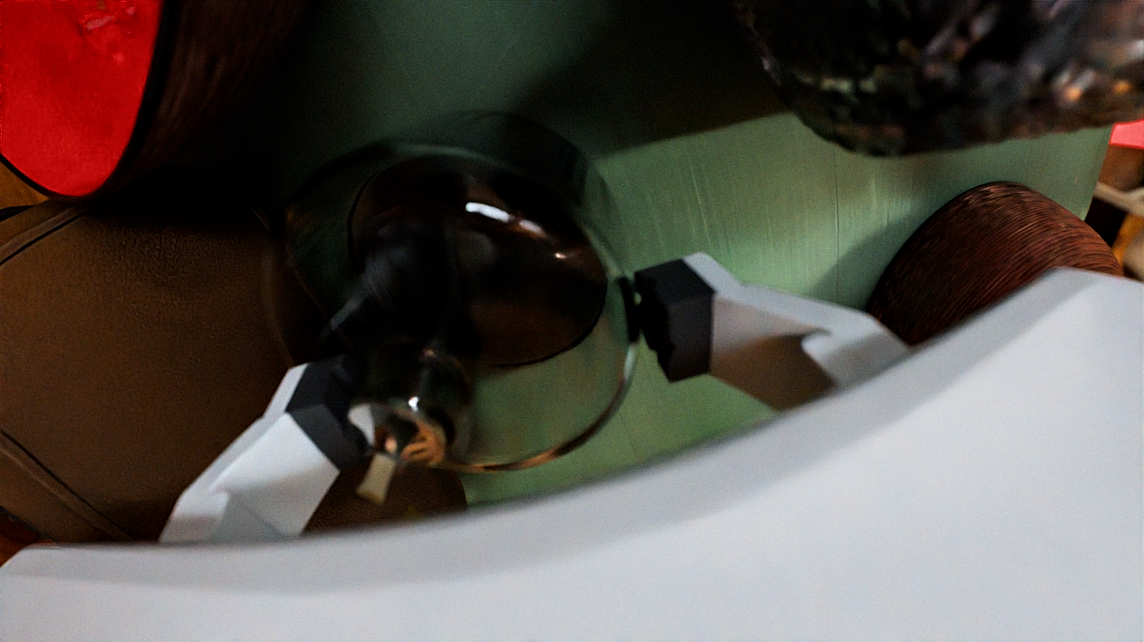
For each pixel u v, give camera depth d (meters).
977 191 0.082
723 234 0.109
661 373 0.146
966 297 0.077
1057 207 0.063
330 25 0.078
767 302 0.054
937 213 0.091
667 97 0.087
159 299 0.061
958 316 0.079
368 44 0.082
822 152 0.090
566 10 0.076
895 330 0.103
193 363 0.067
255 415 0.081
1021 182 0.079
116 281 0.052
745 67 0.080
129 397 0.051
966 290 0.077
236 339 0.080
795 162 0.093
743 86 0.083
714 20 0.074
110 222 0.052
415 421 0.059
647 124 0.092
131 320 0.054
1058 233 0.058
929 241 0.092
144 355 0.056
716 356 0.065
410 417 0.059
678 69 0.083
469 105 0.092
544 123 0.094
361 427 0.060
